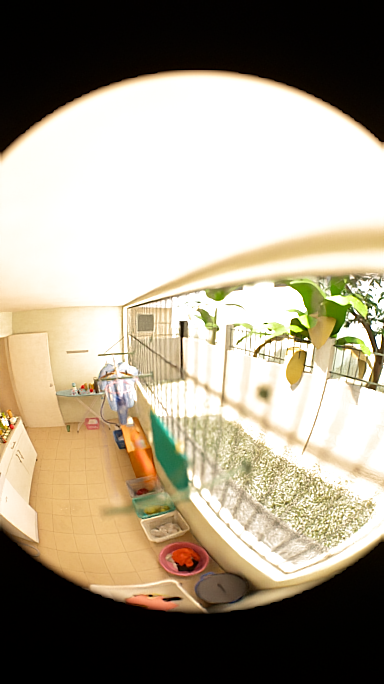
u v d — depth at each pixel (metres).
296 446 2.563
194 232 0.335
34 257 0.307
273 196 0.175
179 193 0.192
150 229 0.312
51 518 0.678
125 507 0.344
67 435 2.505
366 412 1.542
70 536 0.573
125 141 0.075
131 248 0.413
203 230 0.323
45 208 0.140
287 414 2.897
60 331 2.725
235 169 0.133
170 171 0.140
